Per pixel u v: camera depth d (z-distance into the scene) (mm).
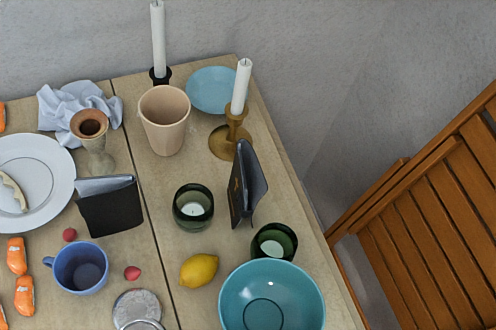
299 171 1427
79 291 583
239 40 843
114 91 795
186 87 769
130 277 633
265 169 727
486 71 701
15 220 675
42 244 677
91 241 678
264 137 752
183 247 673
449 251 824
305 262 662
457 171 774
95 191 600
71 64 788
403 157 878
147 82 801
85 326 626
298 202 702
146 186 715
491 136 689
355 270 1290
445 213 819
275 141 780
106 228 665
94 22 722
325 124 1206
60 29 717
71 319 630
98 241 678
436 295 876
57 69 789
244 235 680
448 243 823
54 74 798
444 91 795
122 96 789
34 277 656
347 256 1316
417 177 846
